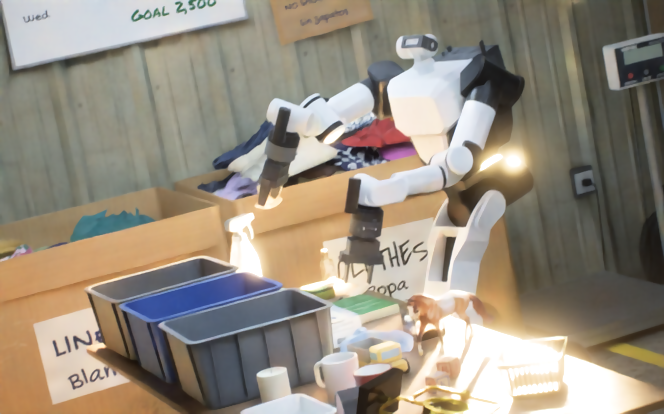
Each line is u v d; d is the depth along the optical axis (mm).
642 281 7390
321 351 4336
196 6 7025
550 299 7388
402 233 6590
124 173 7025
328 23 7244
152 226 6230
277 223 6415
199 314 4504
